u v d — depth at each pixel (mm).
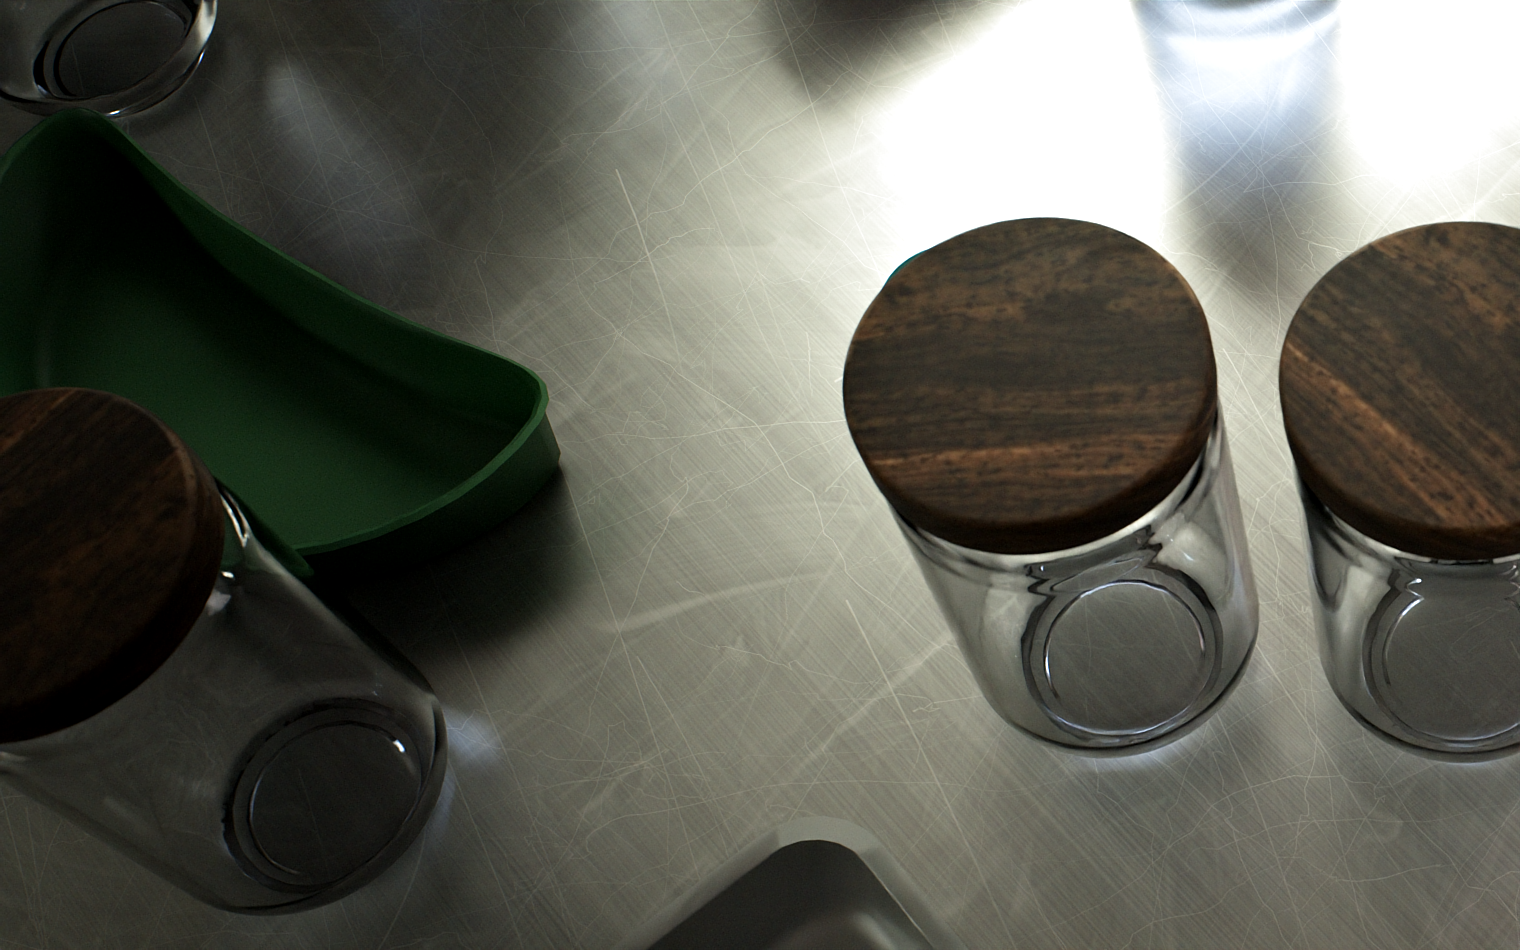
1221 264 763
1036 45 810
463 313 751
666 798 666
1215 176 781
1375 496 517
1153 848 659
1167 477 527
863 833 619
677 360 742
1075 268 548
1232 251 765
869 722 679
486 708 680
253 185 778
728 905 616
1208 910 650
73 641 497
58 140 742
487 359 693
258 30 813
